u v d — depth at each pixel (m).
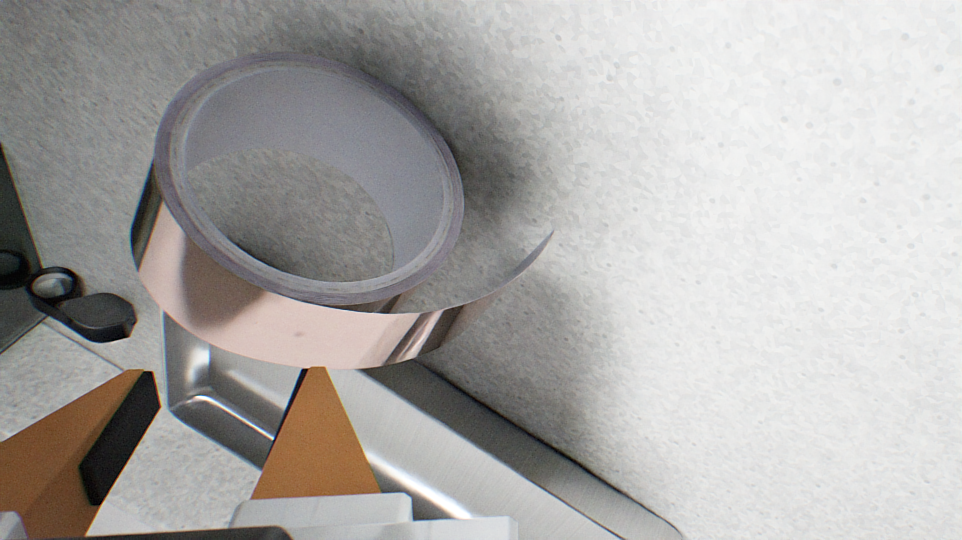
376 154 0.302
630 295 0.312
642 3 0.231
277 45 0.296
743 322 0.299
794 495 0.356
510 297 0.341
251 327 0.247
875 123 0.228
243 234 0.387
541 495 0.438
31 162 0.418
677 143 0.258
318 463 0.161
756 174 0.254
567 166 0.282
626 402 0.358
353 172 0.314
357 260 0.365
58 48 0.347
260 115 0.280
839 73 0.222
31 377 0.525
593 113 0.263
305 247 0.374
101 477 0.163
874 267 0.260
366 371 0.379
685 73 0.240
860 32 0.213
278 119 0.287
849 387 0.300
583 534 0.449
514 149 0.286
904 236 0.249
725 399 0.331
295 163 0.337
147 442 0.529
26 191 0.440
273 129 0.291
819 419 0.318
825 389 0.305
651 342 0.326
